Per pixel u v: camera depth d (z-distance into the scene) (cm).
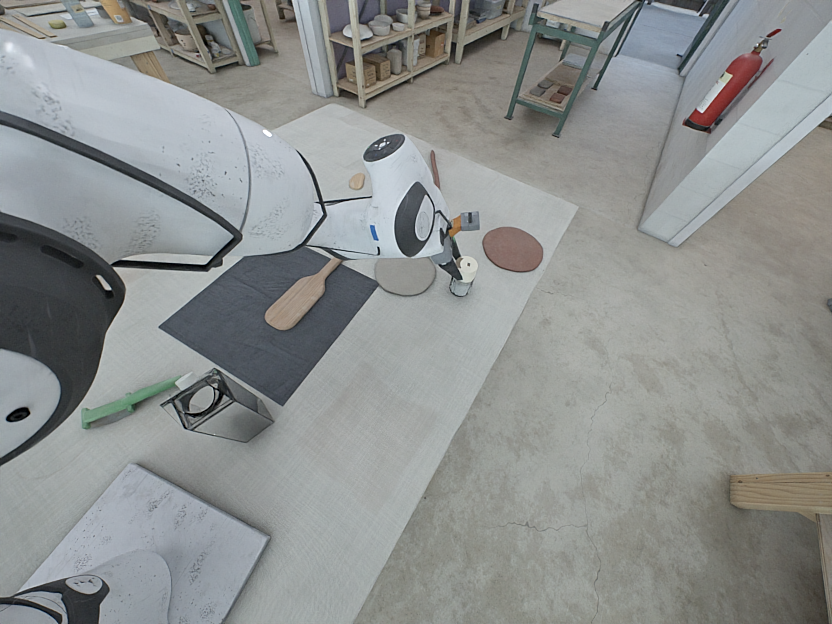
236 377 61.9
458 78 366.1
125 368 61.1
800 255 223.8
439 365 67.0
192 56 316.6
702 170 180.4
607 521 118.8
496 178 110.9
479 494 120.5
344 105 302.0
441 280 81.0
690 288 195.2
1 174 11.9
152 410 57.1
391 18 299.0
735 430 143.9
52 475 50.2
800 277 209.8
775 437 143.5
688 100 319.2
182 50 323.4
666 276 199.8
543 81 313.1
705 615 105.2
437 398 62.7
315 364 64.7
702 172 181.0
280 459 54.2
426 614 99.8
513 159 268.9
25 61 12.0
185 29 320.2
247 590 44.3
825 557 97.8
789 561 116.1
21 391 11.0
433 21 324.7
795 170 300.1
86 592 33.8
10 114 11.2
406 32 299.2
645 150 298.7
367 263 82.3
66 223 13.6
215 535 46.4
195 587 43.0
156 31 335.9
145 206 15.4
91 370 13.6
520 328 167.1
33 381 11.3
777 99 146.0
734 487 127.5
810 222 249.7
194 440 54.8
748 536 119.7
